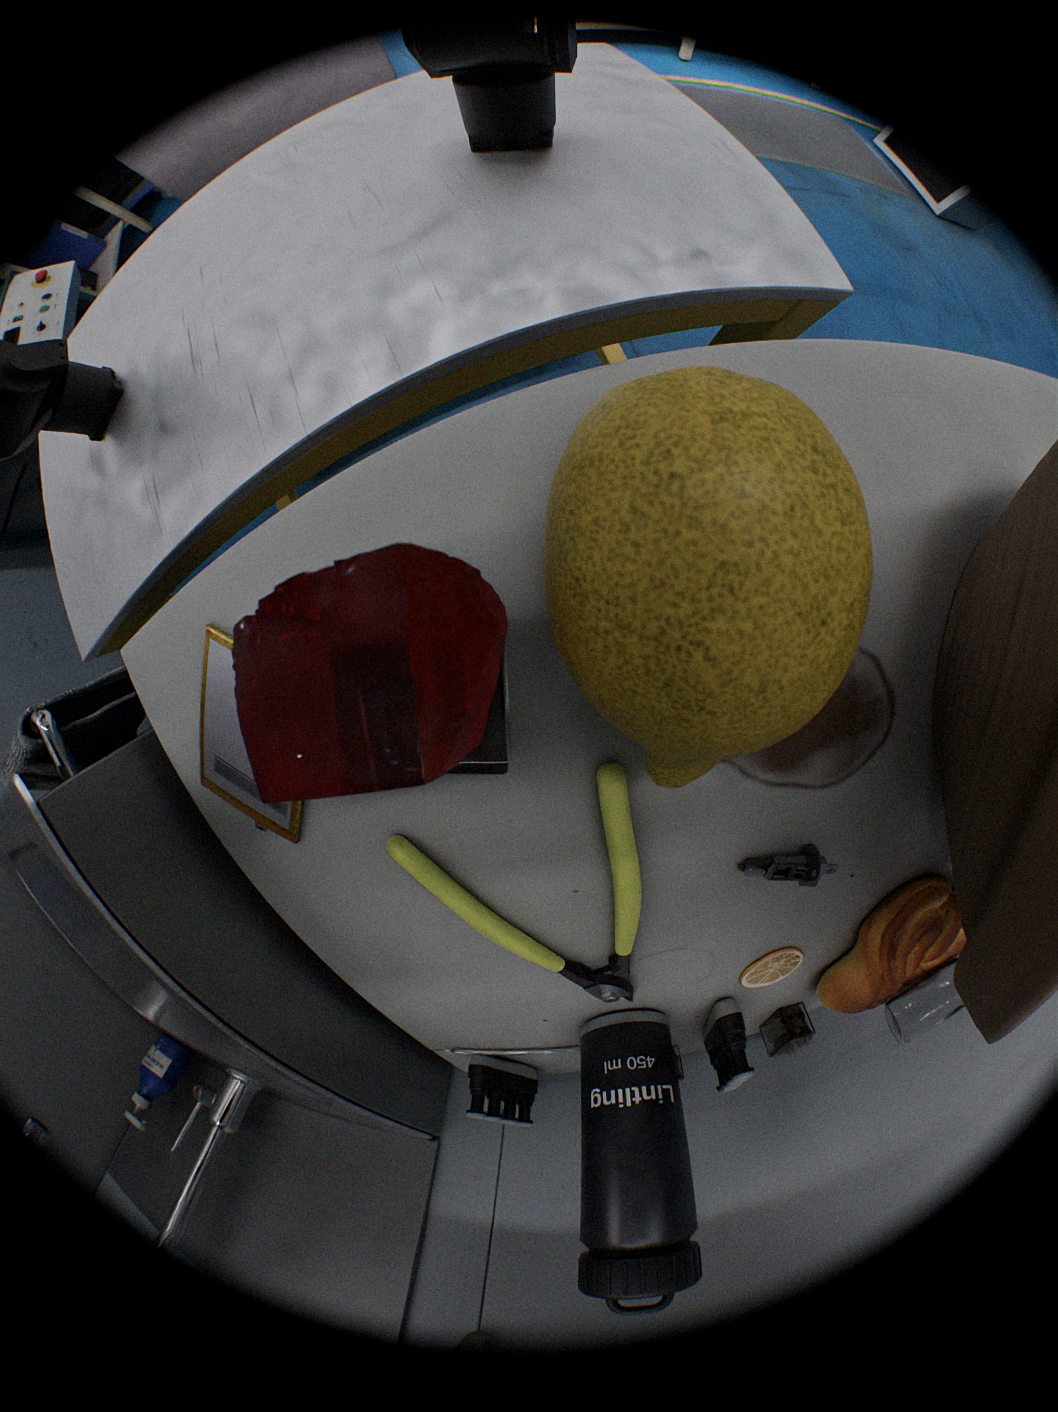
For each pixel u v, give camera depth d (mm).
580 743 136
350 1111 183
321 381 156
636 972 185
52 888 228
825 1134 107
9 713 487
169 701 147
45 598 649
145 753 159
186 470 173
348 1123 222
